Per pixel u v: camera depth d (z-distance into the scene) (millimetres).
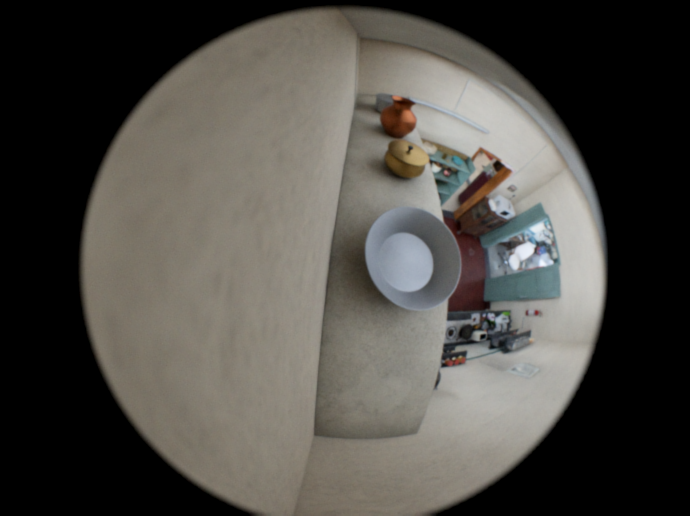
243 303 97
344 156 691
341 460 302
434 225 559
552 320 885
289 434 165
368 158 739
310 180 222
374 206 669
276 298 157
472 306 2843
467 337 1838
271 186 115
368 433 450
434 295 516
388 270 606
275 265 149
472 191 2747
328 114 230
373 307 580
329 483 173
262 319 126
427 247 625
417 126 1327
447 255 551
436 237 578
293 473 129
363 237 638
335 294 592
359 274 607
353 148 760
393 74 694
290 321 206
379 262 613
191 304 50
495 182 1734
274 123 85
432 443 334
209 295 64
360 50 453
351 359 539
